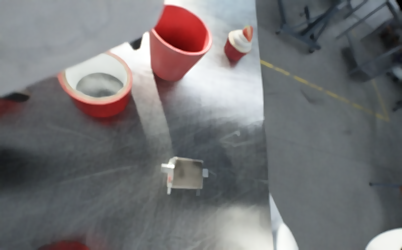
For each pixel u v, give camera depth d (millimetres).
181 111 324
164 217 253
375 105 2976
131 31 81
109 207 230
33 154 217
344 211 1738
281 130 1760
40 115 234
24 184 205
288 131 1800
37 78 74
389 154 2570
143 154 271
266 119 1724
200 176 265
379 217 1945
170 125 306
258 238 301
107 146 254
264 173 354
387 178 2309
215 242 270
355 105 2653
